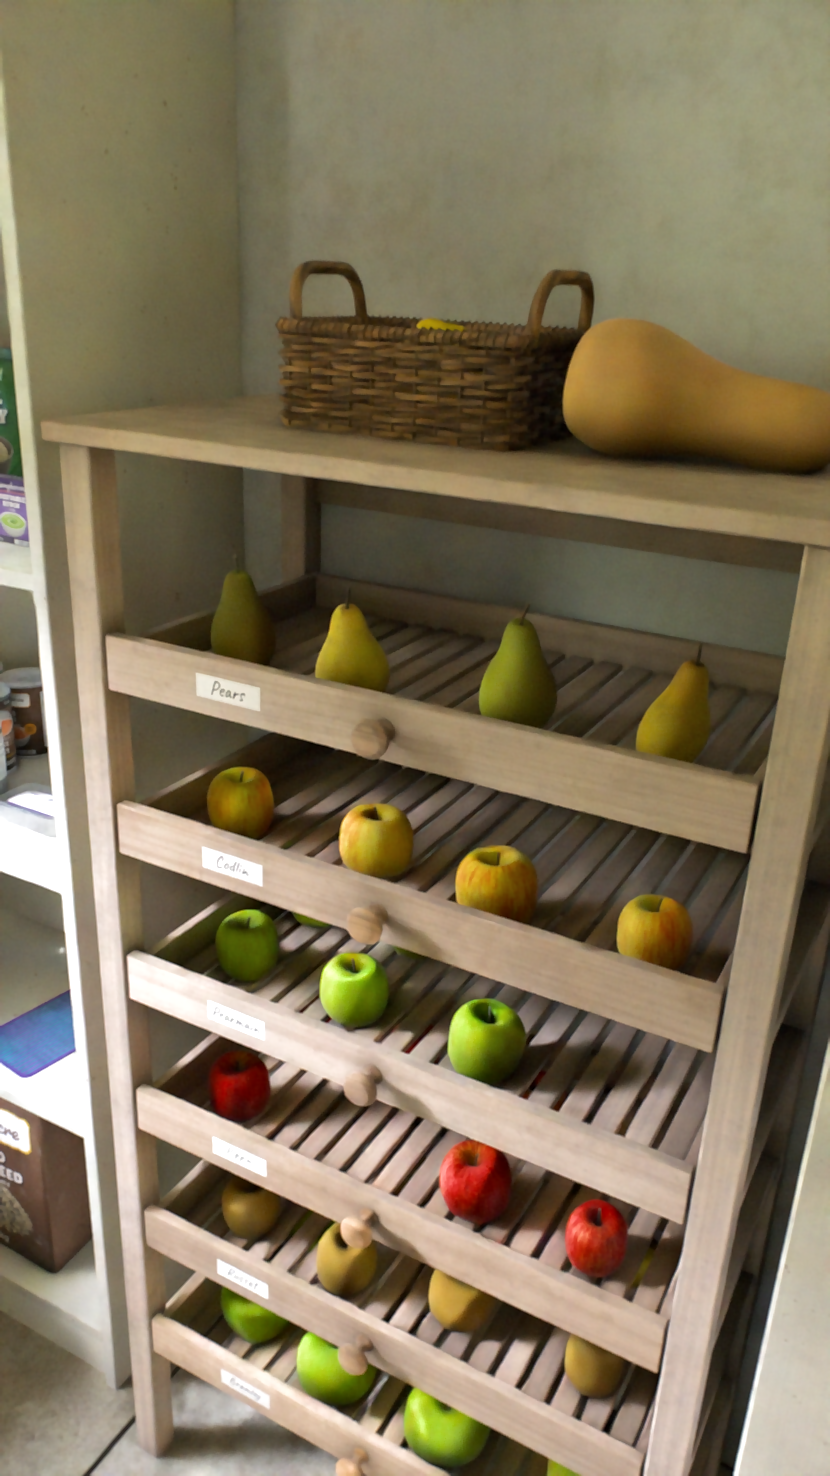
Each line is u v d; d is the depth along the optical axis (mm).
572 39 1049
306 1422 1306
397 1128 1285
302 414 1004
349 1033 1085
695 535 1118
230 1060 1294
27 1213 1613
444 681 1112
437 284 1188
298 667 1133
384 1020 1181
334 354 966
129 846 1137
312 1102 1320
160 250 1177
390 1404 1353
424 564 1302
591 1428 1097
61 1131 1575
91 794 1136
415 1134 1278
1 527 1263
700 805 821
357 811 1104
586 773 858
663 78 1022
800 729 766
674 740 900
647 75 1028
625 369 858
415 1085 1050
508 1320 1262
